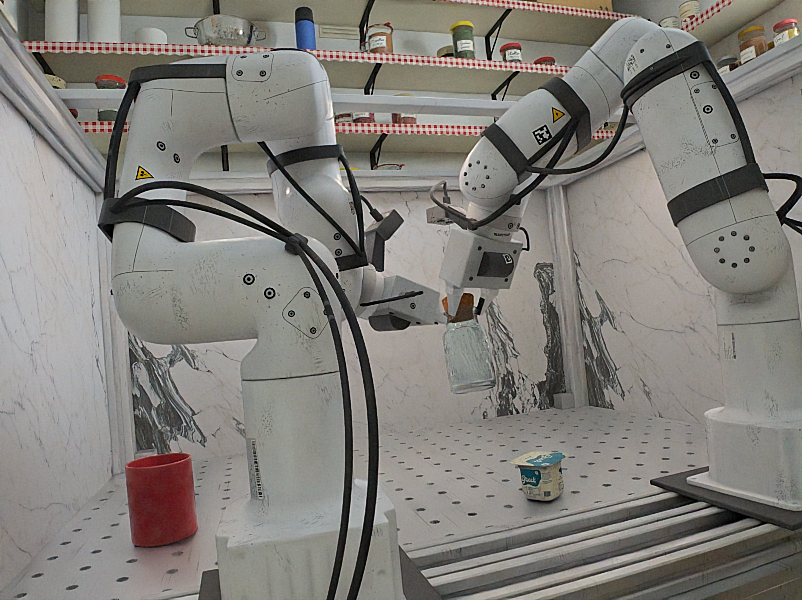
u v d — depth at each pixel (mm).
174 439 1115
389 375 1257
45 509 675
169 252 394
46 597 512
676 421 1068
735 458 529
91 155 899
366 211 1270
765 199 455
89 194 1024
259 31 1994
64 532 710
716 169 466
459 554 495
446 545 500
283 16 2147
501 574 442
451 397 1297
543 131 630
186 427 1123
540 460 691
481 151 675
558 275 1389
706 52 473
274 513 376
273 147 581
